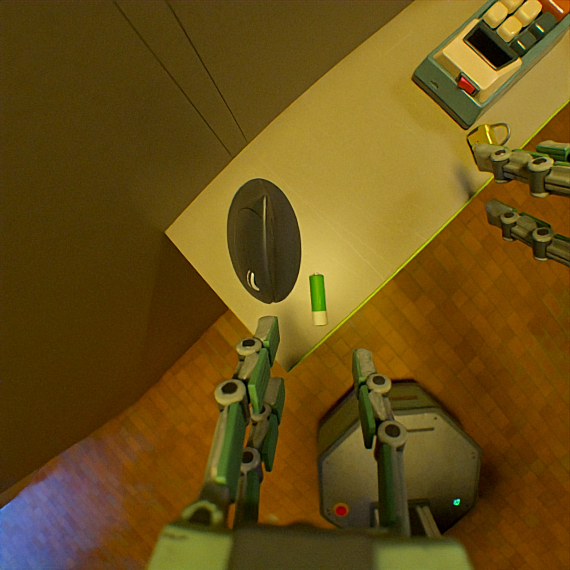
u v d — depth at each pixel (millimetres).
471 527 954
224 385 127
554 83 231
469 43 199
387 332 962
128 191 198
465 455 695
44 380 307
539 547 924
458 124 247
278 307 276
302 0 160
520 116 238
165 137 184
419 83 244
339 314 269
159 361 796
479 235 908
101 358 415
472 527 953
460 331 932
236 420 112
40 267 179
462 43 201
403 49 248
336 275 268
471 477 695
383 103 254
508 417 921
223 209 278
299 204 269
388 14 237
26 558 1242
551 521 914
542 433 906
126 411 1100
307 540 50
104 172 166
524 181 157
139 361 618
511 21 199
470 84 205
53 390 351
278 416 187
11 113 98
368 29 239
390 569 57
